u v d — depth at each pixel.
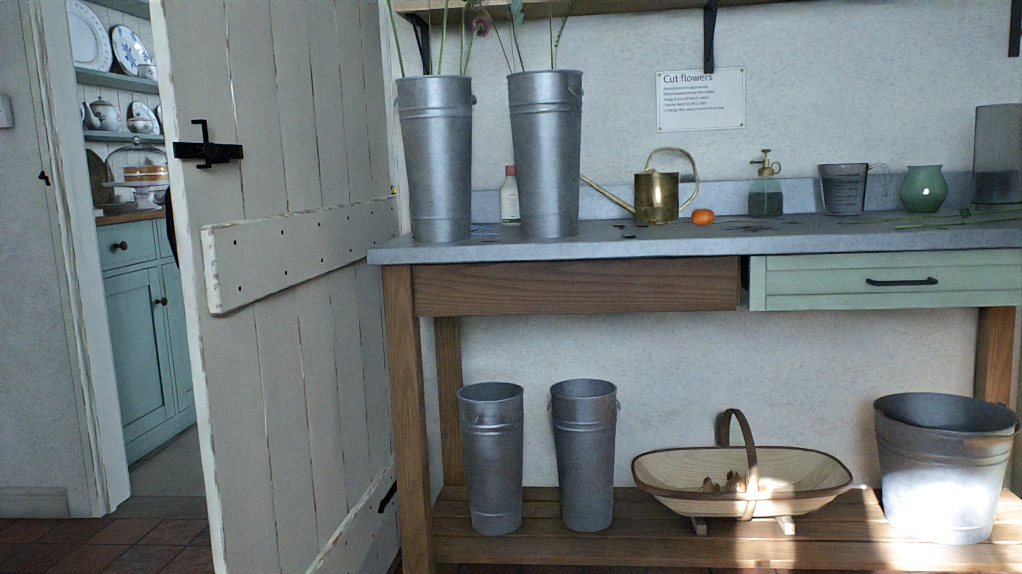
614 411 1.774
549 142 1.534
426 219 1.577
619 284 1.517
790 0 1.850
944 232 1.395
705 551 1.685
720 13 1.894
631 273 1.510
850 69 1.884
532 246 1.482
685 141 1.955
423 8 1.773
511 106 1.563
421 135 1.539
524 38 1.956
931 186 1.749
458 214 1.585
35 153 2.154
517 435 1.779
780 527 1.779
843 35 1.872
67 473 2.317
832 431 2.041
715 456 1.931
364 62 1.833
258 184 1.265
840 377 2.014
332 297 1.590
